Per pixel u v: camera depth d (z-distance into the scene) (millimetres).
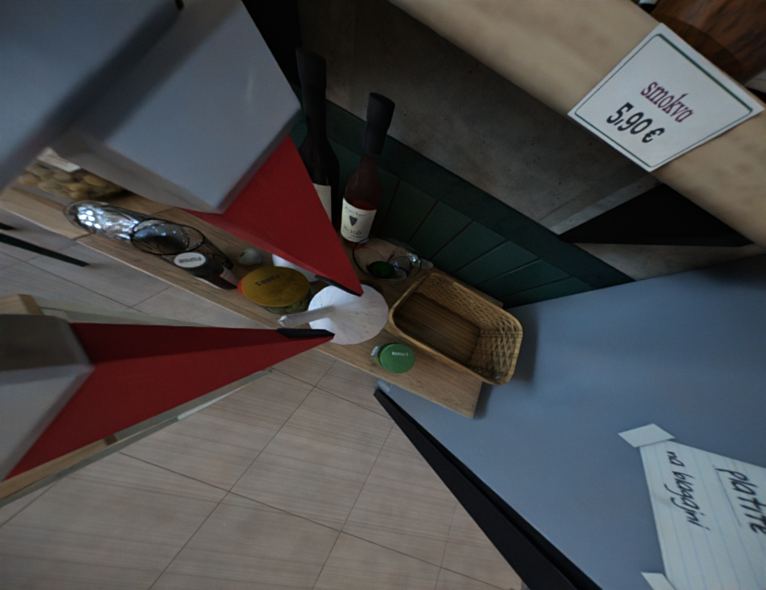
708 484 158
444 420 445
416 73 216
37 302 309
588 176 234
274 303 211
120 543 606
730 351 195
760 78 117
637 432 205
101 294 883
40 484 364
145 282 960
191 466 727
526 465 264
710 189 85
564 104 82
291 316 70
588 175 233
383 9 186
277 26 203
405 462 953
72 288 860
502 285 483
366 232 389
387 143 288
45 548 564
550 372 327
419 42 195
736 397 175
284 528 728
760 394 167
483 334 440
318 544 736
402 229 449
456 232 393
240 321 1015
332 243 53
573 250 319
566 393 286
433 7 73
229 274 286
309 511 770
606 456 212
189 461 731
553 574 187
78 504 615
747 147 72
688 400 195
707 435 174
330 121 293
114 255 291
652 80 68
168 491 683
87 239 290
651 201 206
